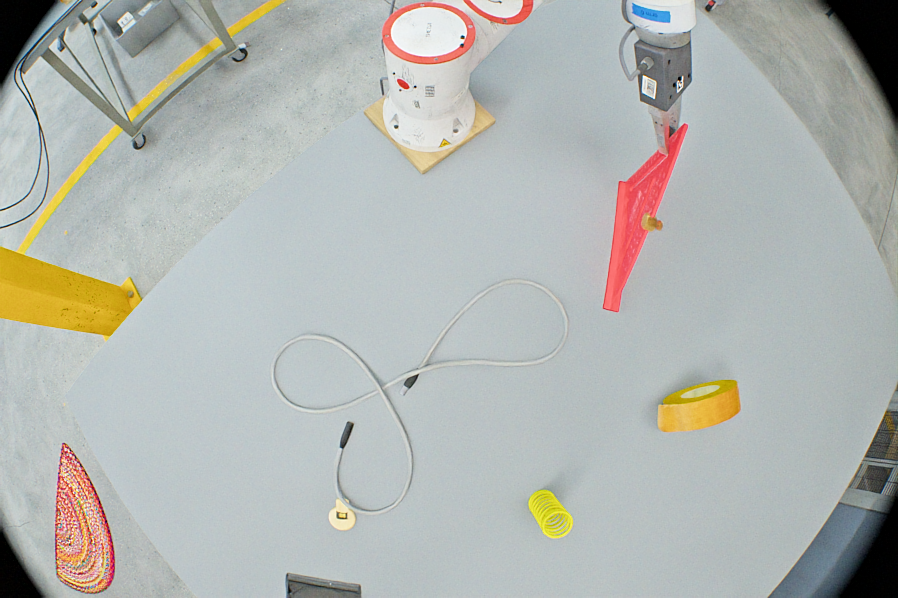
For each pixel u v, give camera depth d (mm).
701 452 640
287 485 622
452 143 672
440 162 693
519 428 642
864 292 690
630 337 663
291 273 665
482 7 339
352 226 677
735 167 712
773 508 625
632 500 629
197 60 1595
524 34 736
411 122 623
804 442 643
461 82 544
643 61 381
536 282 671
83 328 1191
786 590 850
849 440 643
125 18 1584
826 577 733
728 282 680
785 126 737
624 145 707
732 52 760
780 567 605
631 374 656
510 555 615
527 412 646
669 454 640
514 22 337
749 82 748
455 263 672
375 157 693
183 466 619
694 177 705
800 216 706
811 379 660
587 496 630
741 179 709
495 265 673
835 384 659
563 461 637
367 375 648
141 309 652
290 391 642
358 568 607
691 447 641
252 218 676
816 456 639
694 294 675
